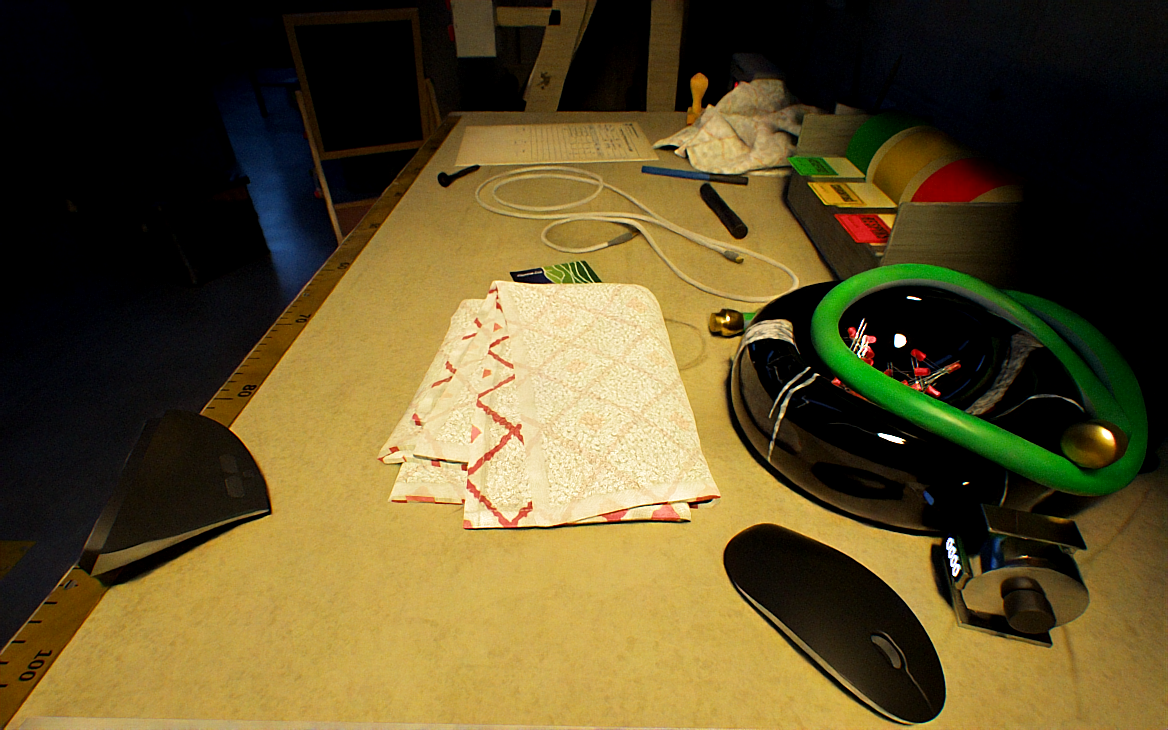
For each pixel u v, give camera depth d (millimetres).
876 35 999
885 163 582
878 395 304
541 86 1552
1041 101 625
